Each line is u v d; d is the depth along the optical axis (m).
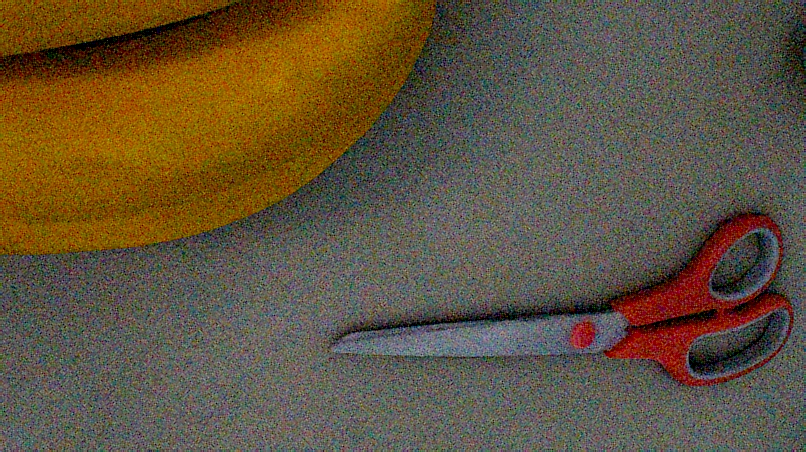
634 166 0.311
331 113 0.175
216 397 0.242
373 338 0.260
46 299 0.210
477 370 0.293
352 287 0.258
